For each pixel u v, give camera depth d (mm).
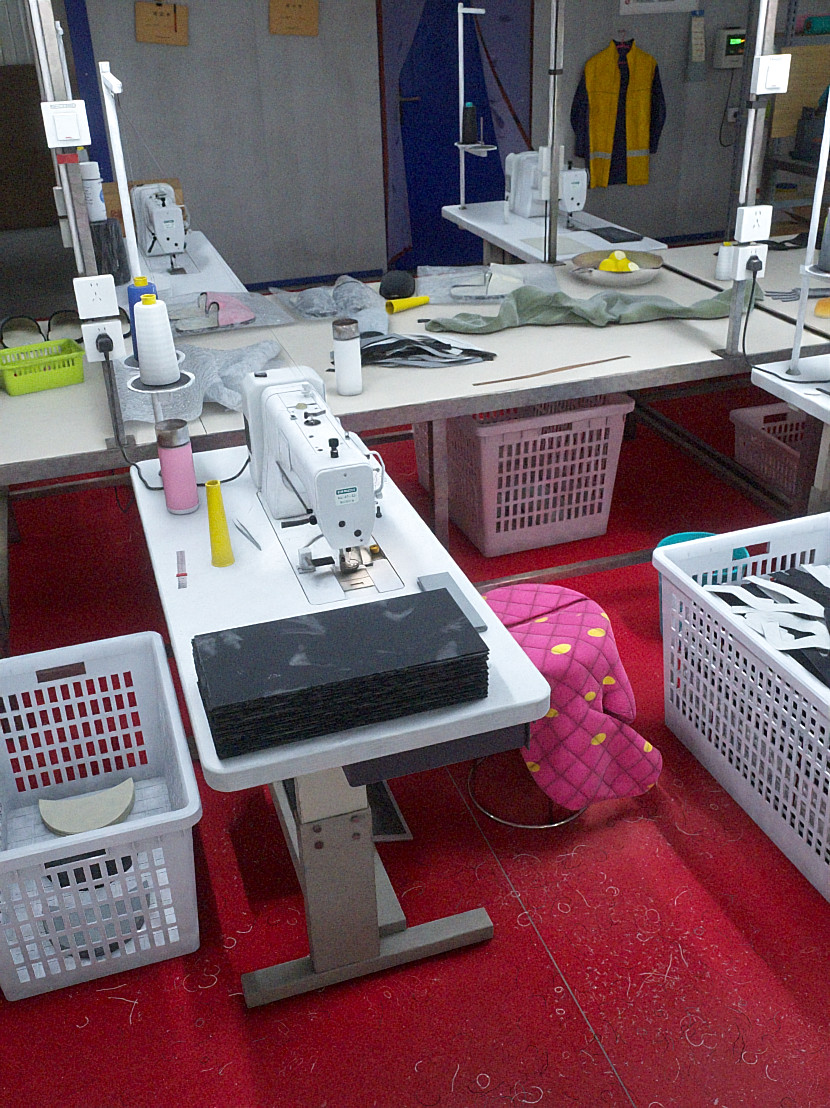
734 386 4553
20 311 6578
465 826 2513
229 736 1554
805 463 3297
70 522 3990
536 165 4710
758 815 2471
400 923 2172
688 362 3008
